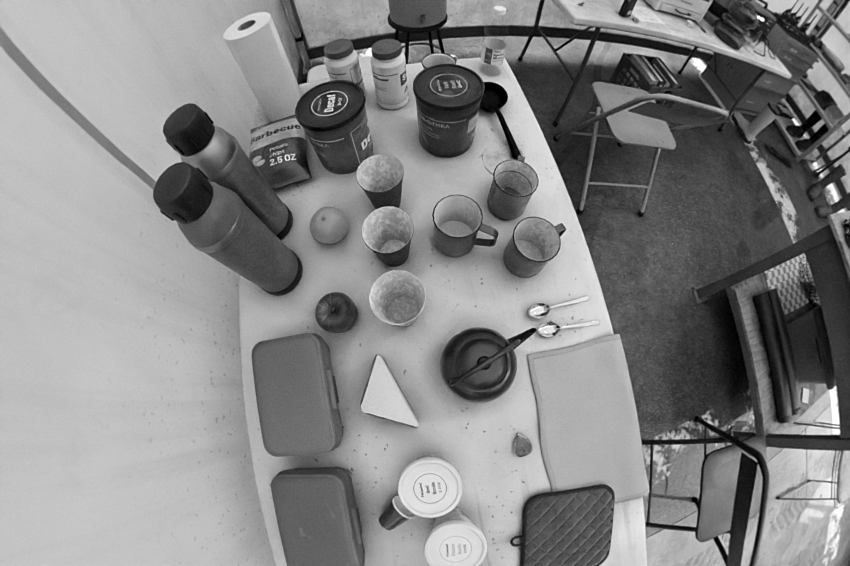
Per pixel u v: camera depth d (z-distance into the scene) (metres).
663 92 1.591
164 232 0.530
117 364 0.364
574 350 0.586
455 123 0.612
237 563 0.462
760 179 1.627
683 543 0.985
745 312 1.079
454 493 0.423
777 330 0.970
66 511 0.177
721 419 1.171
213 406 0.594
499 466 0.526
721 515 0.678
